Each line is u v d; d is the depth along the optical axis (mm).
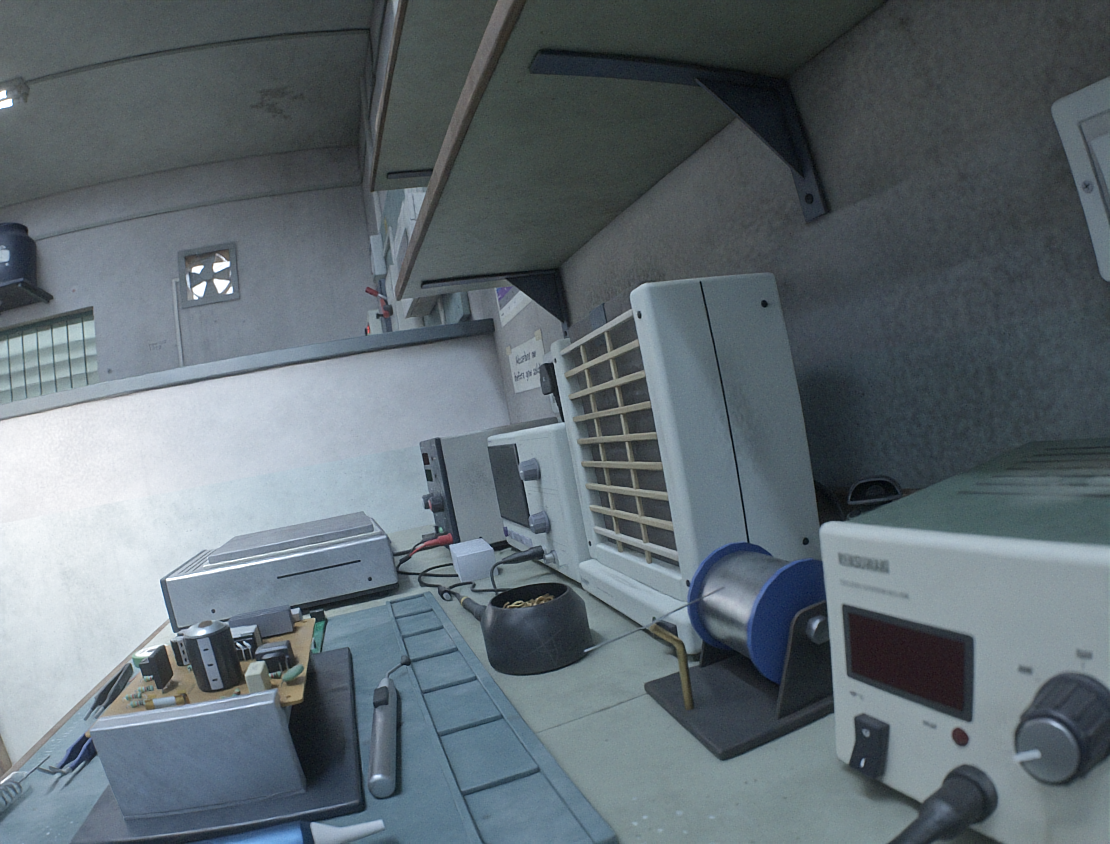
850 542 168
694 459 316
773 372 333
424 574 676
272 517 1073
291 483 1090
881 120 321
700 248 540
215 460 1043
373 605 574
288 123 2983
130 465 985
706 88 368
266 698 222
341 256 3378
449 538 745
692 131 462
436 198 513
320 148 3364
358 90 2852
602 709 281
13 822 180
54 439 932
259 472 1070
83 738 268
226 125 2803
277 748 217
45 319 2796
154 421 1007
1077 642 95
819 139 375
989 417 295
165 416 1015
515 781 224
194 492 1025
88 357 2944
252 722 215
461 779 231
